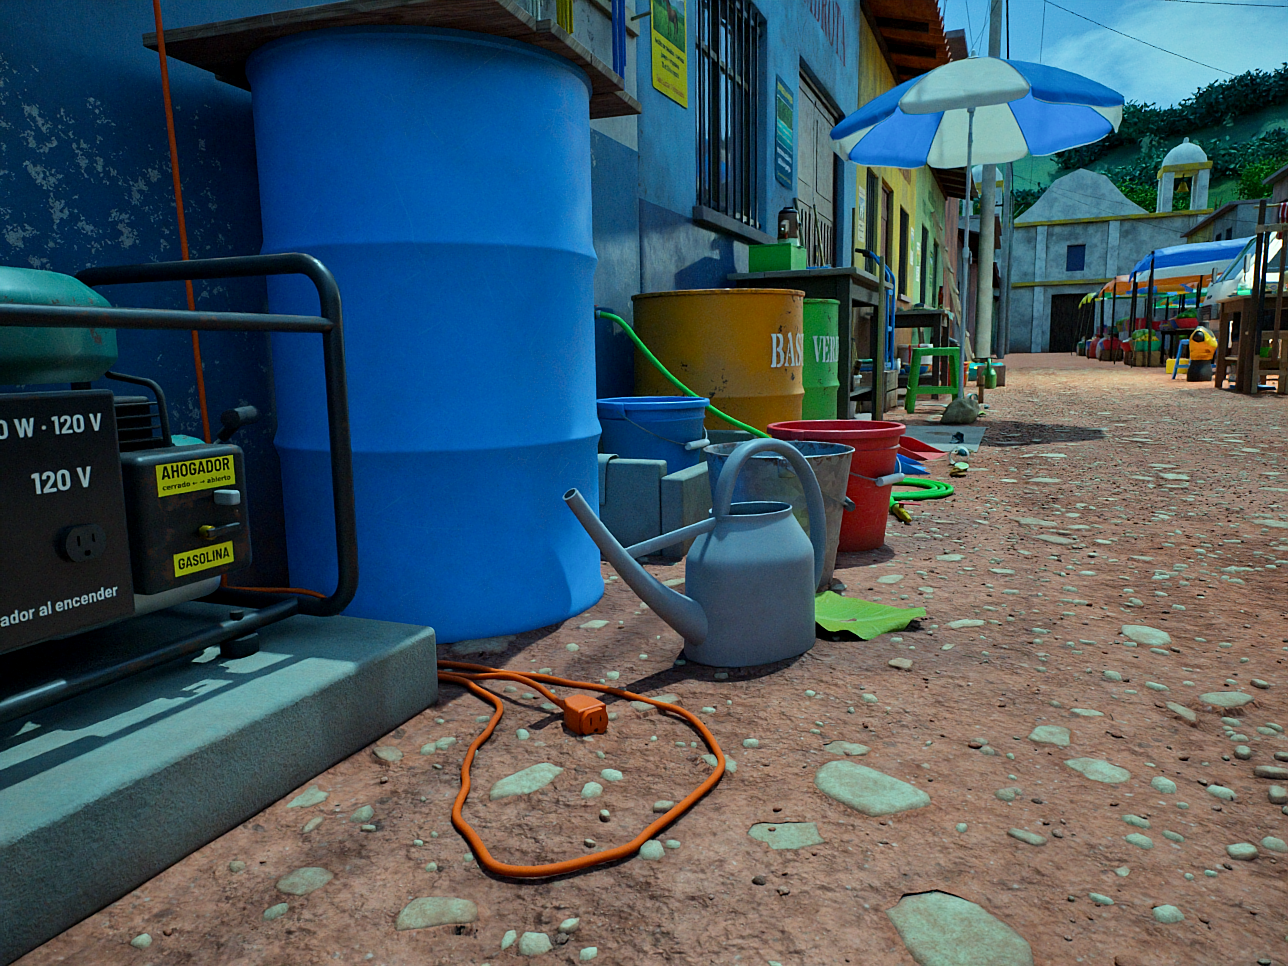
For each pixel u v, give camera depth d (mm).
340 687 923
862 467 1799
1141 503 2359
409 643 1028
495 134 1247
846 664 1201
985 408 6019
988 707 1052
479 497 1297
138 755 738
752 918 667
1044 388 8664
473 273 1255
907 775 892
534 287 1311
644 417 2096
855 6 6600
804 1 5115
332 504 1307
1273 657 1201
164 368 1377
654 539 1143
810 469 1293
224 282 1471
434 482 1278
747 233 4098
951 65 4519
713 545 1188
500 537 1319
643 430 2104
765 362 2609
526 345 1310
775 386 2638
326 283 975
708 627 1187
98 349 821
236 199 1489
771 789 861
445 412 1266
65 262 1230
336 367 986
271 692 870
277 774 848
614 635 1340
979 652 1238
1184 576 1615
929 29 7464
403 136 1208
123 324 753
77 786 687
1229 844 765
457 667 1209
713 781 869
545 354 1336
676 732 1004
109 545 765
